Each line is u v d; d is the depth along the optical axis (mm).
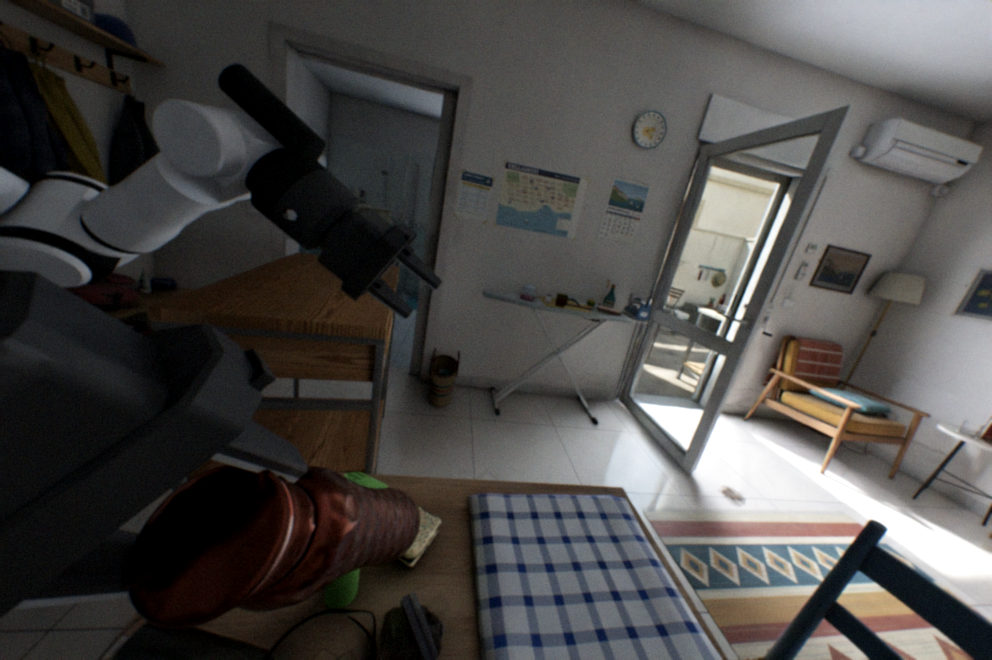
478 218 2306
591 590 531
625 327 2730
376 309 1016
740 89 2273
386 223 399
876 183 2627
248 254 2185
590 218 2411
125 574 127
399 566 522
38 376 79
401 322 3900
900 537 1920
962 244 2566
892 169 2531
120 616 958
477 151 2175
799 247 2714
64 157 1433
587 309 2324
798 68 2281
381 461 1728
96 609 963
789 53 2217
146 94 1862
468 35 1975
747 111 2294
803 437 2957
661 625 499
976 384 2401
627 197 2393
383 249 374
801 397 2721
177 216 384
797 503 2042
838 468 2547
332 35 1890
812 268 2792
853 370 2984
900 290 2679
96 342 94
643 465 2118
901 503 2253
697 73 2206
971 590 1642
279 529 136
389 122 4514
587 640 463
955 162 2446
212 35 1821
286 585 159
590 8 2014
